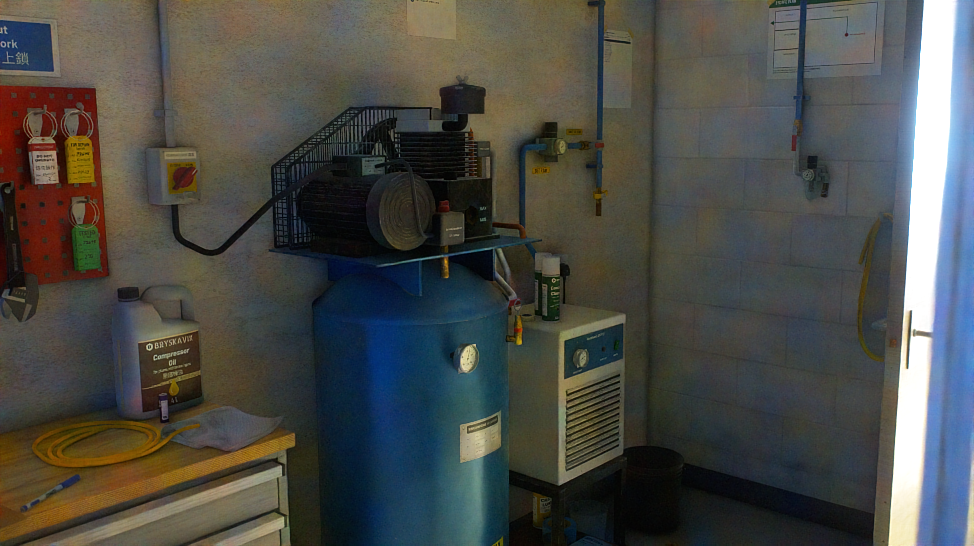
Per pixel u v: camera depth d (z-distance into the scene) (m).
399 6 2.617
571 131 3.307
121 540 1.641
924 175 2.158
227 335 2.286
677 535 3.365
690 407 3.773
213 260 2.235
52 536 1.536
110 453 1.774
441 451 2.111
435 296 2.106
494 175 2.924
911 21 2.075
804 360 3.417
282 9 2.317
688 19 3.571
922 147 2.132
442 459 2.115
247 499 1.841
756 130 3.437
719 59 3.503
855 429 3.318
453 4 2.782
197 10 2.138
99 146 1.974
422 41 2.699
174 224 2.109
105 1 1.972
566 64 3.246
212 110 2.194
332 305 2.146
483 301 2.164
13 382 1.902
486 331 2.146
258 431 1.880
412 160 2.315
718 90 3.521
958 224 0.537
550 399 2.726
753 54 3.409
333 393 2.150
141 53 2.045
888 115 3.111
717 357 3.661
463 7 2.818
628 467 3.380
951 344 0.552
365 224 2.001
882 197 3.157
